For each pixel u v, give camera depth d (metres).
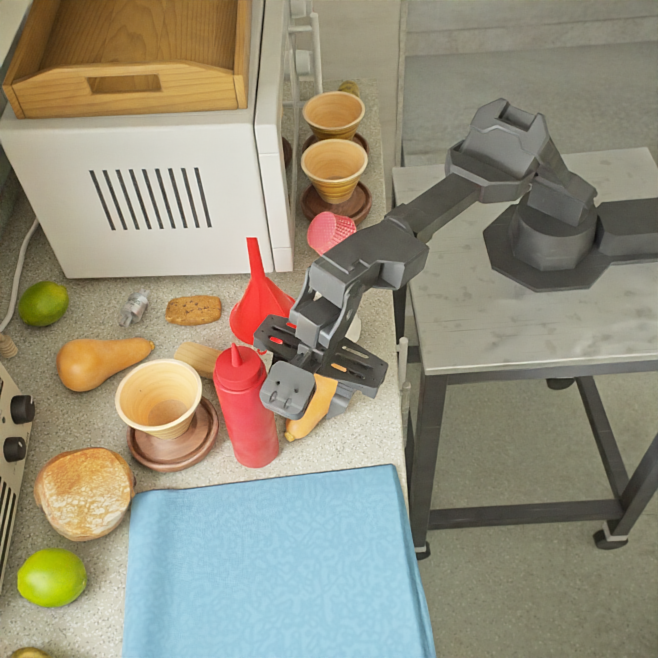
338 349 0.824
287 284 1.065
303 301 0.778
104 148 0.894
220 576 0.799
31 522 0.855
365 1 1.421
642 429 1.918
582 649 1.599
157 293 1.065
